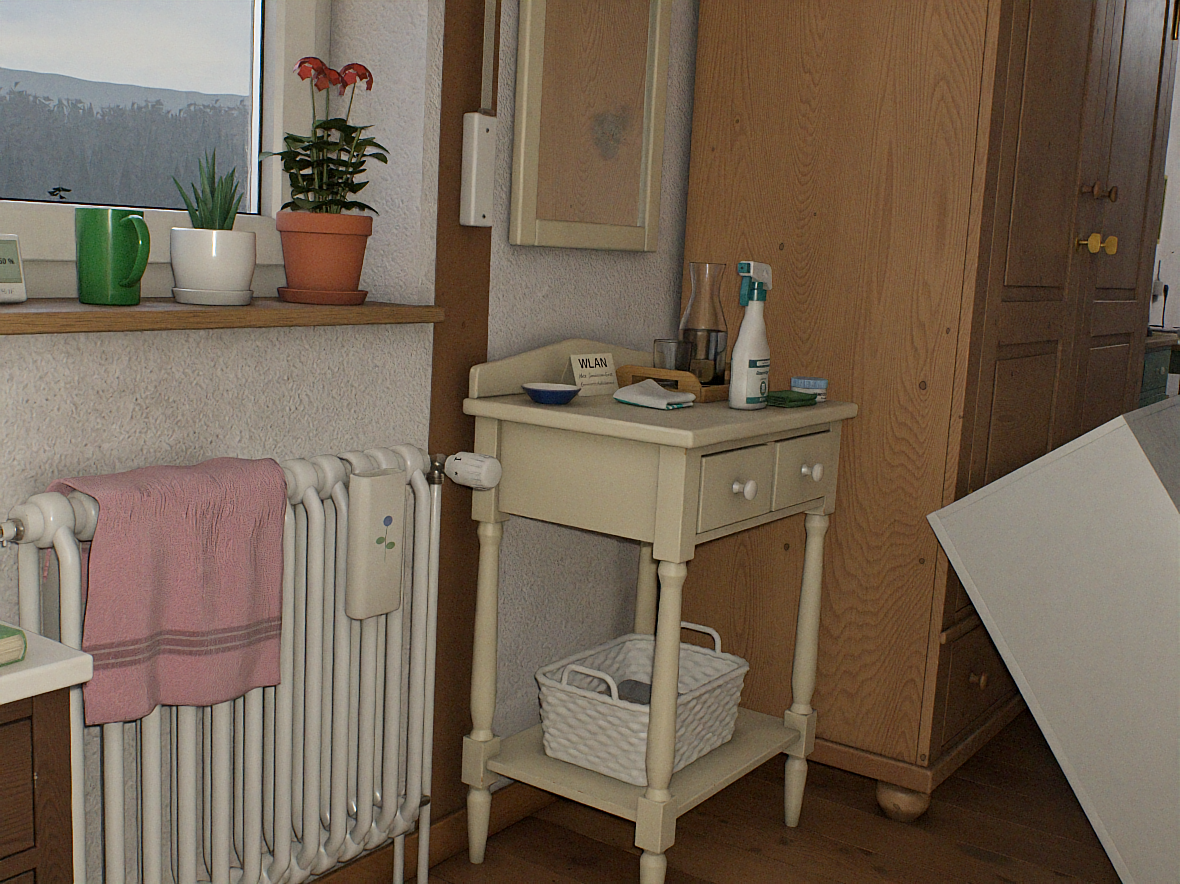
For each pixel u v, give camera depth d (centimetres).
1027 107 227.7
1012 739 280.5
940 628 225.0
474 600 211.2
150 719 144.4
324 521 162.6
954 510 204.6
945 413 220.8
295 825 177.1
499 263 205.4
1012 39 215.5
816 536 223.1
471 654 212.5
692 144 244.6
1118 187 288.9
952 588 227.0
